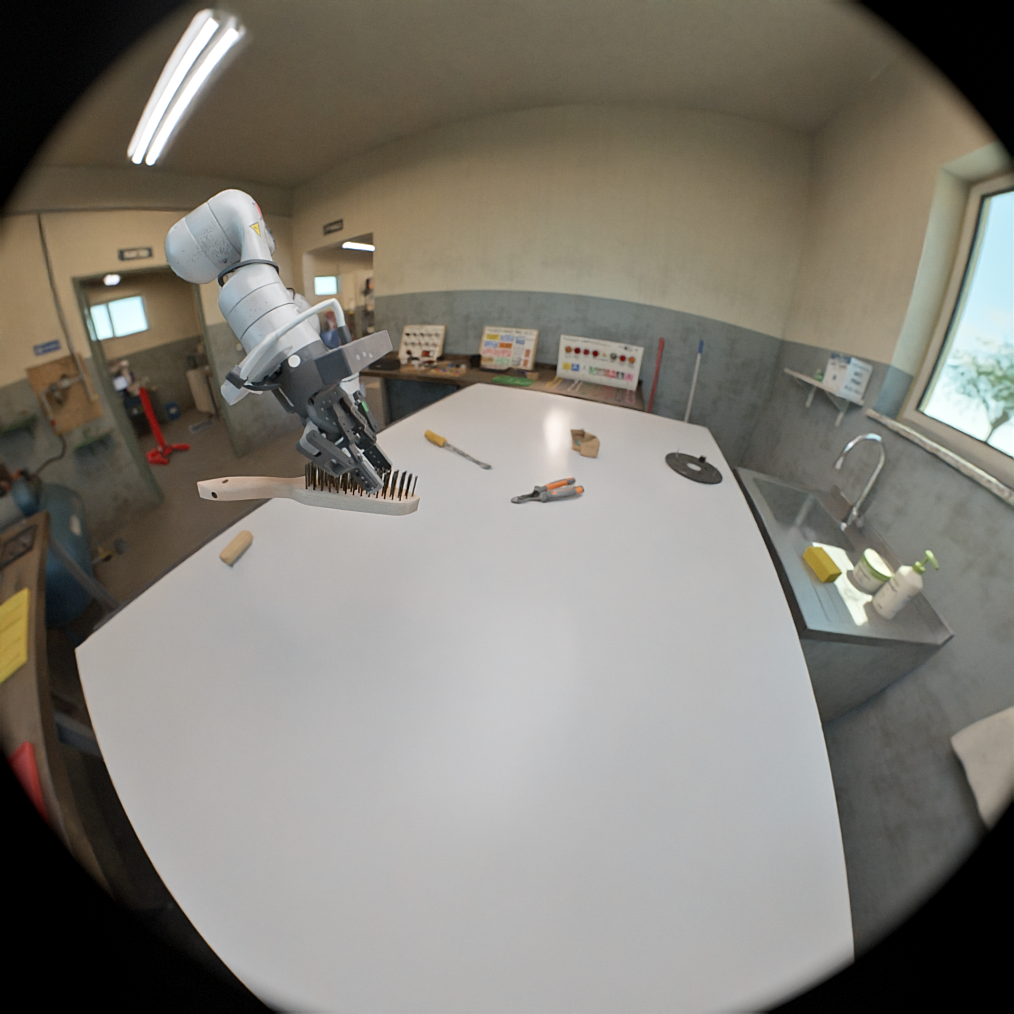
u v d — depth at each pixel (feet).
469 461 3.005
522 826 0.692
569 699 1.168
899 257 1.611
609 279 5.840
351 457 0.948
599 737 1.007
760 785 0.702
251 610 1.307
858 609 1.510
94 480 3.709
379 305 7.991
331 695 1.042
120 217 2.442
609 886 0.488
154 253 3.671
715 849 0.534
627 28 1.651
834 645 1.429
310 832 0.536
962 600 0.940
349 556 1.810
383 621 1.445
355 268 23.444
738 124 2.952
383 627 1.413
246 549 1.689
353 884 0.426
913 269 1.457
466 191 5.598
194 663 0.927
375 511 1.132
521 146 4.659
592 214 5.167
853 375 2.508
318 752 0.809
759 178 3.444
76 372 2.811
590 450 3.228
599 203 4.982
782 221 3.726
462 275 6.836
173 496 6.175
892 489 1.997
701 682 1.192
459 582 1.740
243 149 3.500
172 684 0.788
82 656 0.615
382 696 1.095
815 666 1.582
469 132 4.683
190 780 0.502
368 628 1.392
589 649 1.400
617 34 1.798
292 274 8.240
